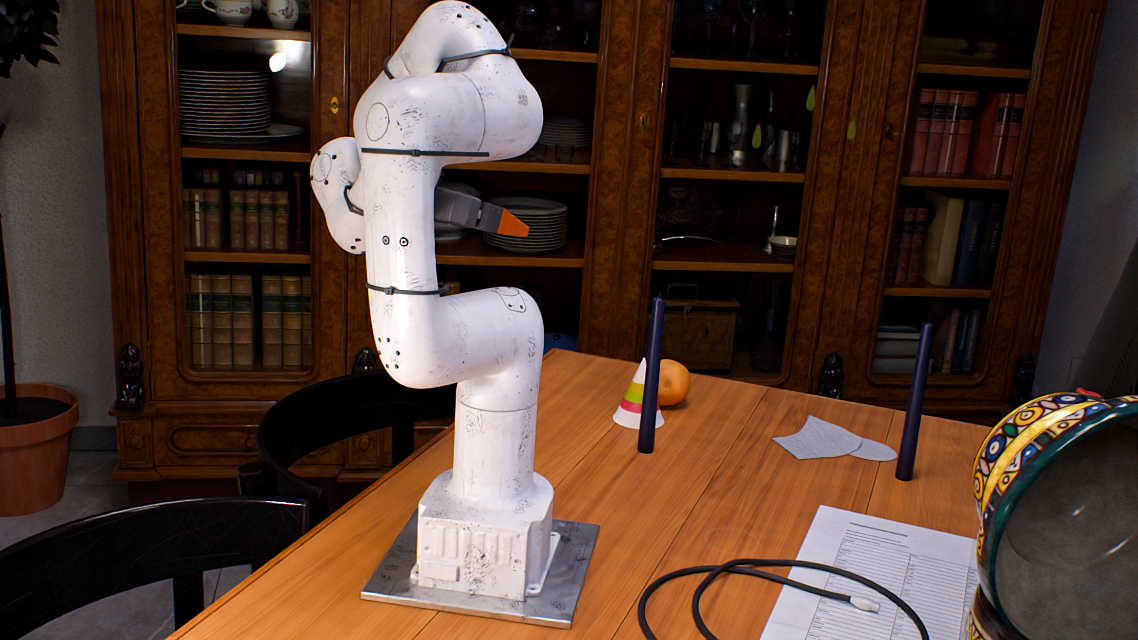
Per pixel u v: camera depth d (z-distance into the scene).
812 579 1.172
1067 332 3.545
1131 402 0.796
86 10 2.798
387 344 0.991
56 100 2.848
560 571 1.136
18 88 2.825
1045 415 0.863
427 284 0.966
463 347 1.005
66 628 2.305
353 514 1.243
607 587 1.130
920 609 1.129
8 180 2.885
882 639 1.071
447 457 1.405
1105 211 3.442
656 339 1.414
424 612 1.063
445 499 1.105
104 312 3.024
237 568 2.576
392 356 0.992
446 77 0.978
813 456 1.481
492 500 1.095
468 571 1.078
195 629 1.011
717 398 1.672
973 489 0.909
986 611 0.848
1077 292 3.509
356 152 1.186
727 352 2.938
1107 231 3.463
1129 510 0.919
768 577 1.164
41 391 2.899
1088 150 3.372
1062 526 0.945
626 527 1.257
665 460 1.441
